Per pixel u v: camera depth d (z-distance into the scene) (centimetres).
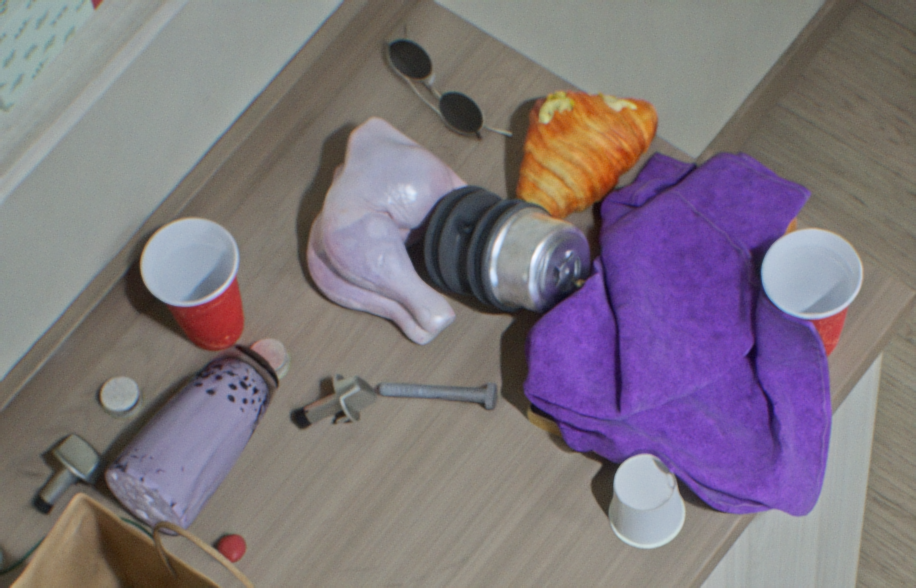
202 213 211.0
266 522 203.6
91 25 150.7
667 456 198.3
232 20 201.8
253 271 212.9
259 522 203.6
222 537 203.3
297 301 211.5
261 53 208.5
